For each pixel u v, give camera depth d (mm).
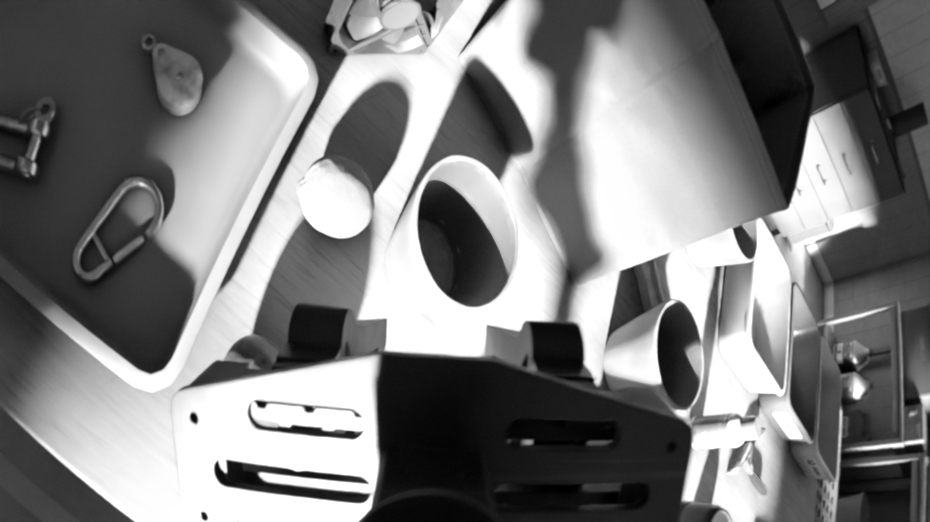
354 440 123
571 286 599
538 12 456
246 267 395
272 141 412
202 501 123
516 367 123
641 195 476
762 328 858
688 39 369
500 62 517
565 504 145
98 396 313
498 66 522
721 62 359
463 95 555
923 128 2254
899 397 2258
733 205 408
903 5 1905
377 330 213
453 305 390
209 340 369
